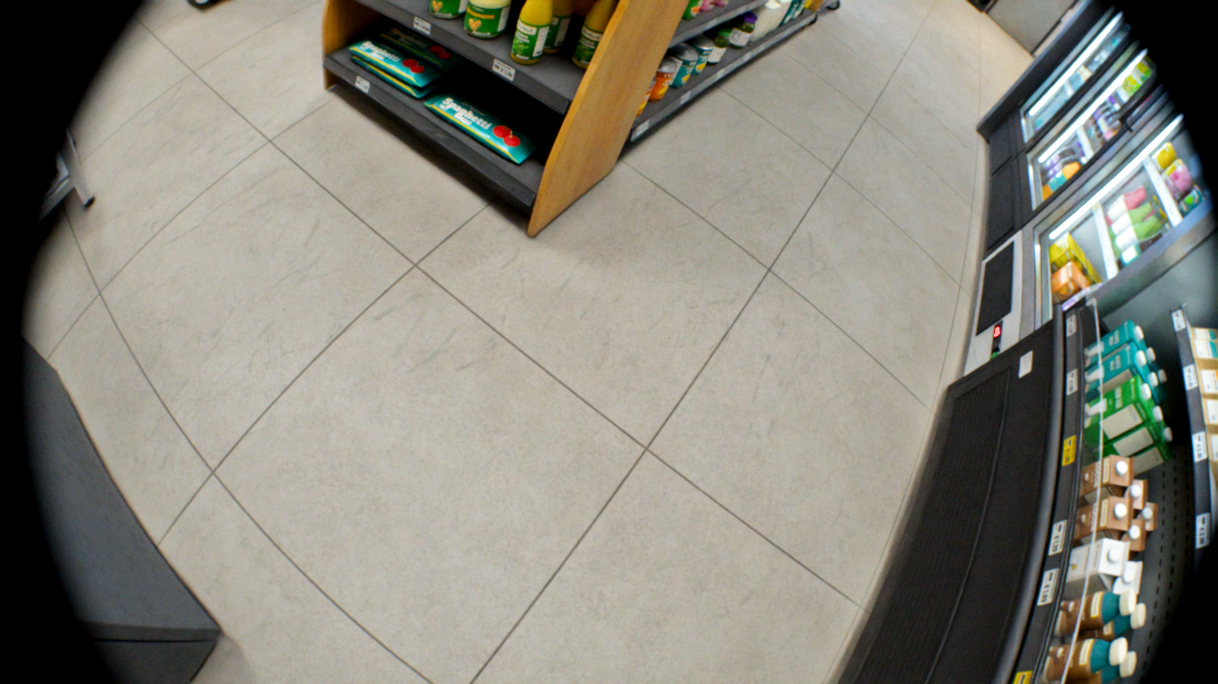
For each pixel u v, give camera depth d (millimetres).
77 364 734
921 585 937
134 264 871
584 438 1062
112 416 741
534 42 862
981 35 4242
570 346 1134
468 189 1222
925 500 1144
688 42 1353
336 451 903
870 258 1561
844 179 1701
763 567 1056
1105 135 1255
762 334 1298
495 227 1200
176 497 749
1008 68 3971
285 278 997
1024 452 892
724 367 1225
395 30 1127
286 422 889
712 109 1635
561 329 1144
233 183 1037
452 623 846
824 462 1203
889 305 1500
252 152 1086
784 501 1132
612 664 895
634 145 1445
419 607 840
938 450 1231
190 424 813
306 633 750
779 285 1383
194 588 697
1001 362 1176
